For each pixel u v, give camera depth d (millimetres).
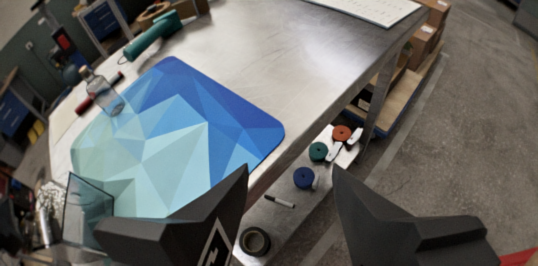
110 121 287
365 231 83
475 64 1623
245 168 117
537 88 1479
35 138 1575
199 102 284
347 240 103
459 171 1105
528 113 1305
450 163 1136
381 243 70
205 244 72
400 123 1298
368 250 80
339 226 1016
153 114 282
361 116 1080
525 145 1150
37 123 1595
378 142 1238
